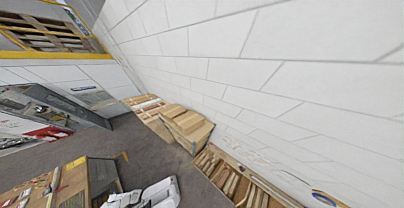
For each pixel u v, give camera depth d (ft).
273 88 1.387
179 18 1.629
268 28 1.023
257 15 1.014
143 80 6.308
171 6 1.579
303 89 1.170
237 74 1.613
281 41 1.023
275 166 2.732
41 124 7.072
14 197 3.239
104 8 3.177
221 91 2.141
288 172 2.509
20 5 6.943
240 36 1.232
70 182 3.702
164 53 2.622
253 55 1.278
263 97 1.580
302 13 0.830
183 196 5.053
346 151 1.310
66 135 8.318
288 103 1.389
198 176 5.921
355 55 0.798
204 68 2.016
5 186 5.209
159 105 5.252
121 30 3.443
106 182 4.777
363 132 1.075
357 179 1.463
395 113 0.857
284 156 2.202
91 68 7.062
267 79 1.362
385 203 1.427
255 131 2.288
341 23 0.747
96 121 8.052
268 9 0.938
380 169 1.196
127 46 4.108
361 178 1.415
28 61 5.173
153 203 4.171
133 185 5.416
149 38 2.616
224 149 4.760
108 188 4.847
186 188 5.364
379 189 1.354
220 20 1.260
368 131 1.043
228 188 4.534
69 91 7.012
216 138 4.454
